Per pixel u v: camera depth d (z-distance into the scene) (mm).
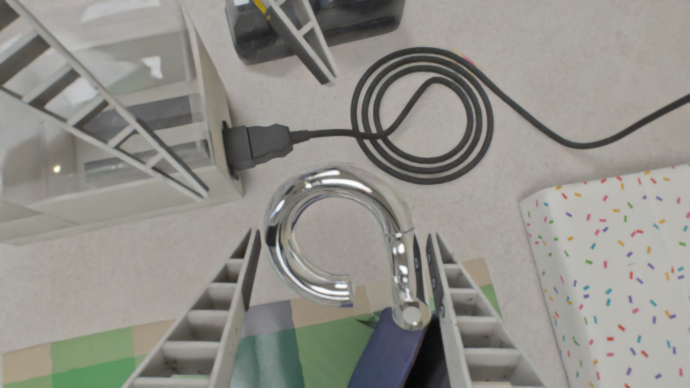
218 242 395
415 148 419
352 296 189
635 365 320
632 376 317
